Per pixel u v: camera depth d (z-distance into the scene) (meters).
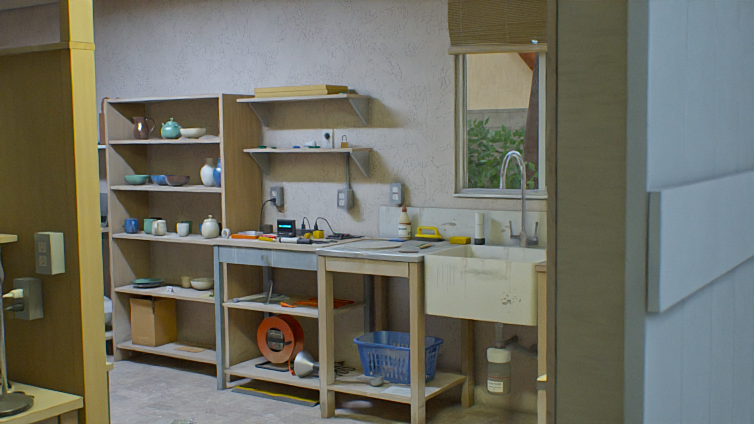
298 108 5.430
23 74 2.575
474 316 4.201
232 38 5.674
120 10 6.212
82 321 2.518
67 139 2.491
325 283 4.644
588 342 1.034
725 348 1.190
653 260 0.866
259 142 5.579
